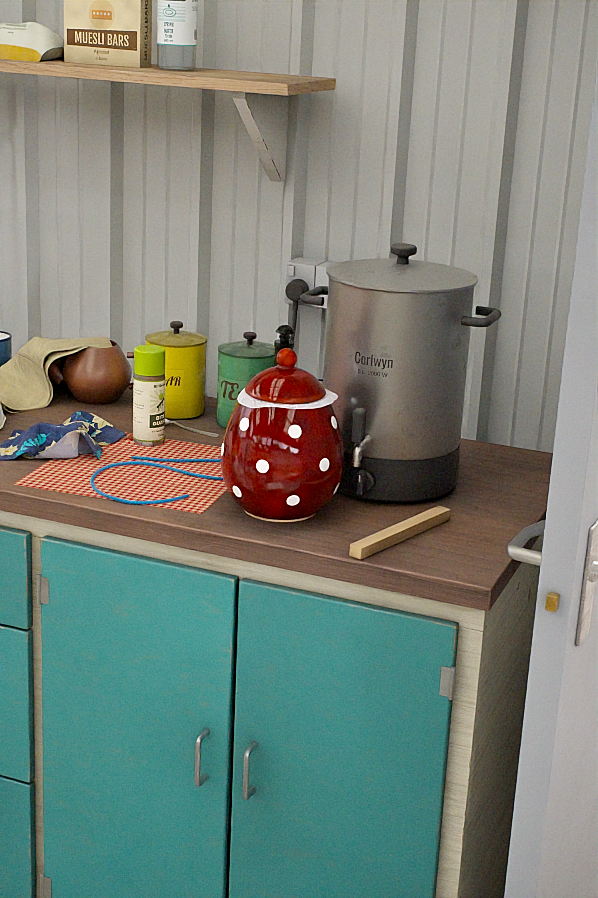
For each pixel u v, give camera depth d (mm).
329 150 2500
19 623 2176
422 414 2088
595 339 1481
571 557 1560
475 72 2366
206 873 2175
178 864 2192
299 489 1995
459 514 2111
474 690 1930
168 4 2349
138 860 2220
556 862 1769
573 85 2311
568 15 2284
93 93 2647
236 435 2008
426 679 1930
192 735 2110
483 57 2354
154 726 2133
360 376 2079
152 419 2326
